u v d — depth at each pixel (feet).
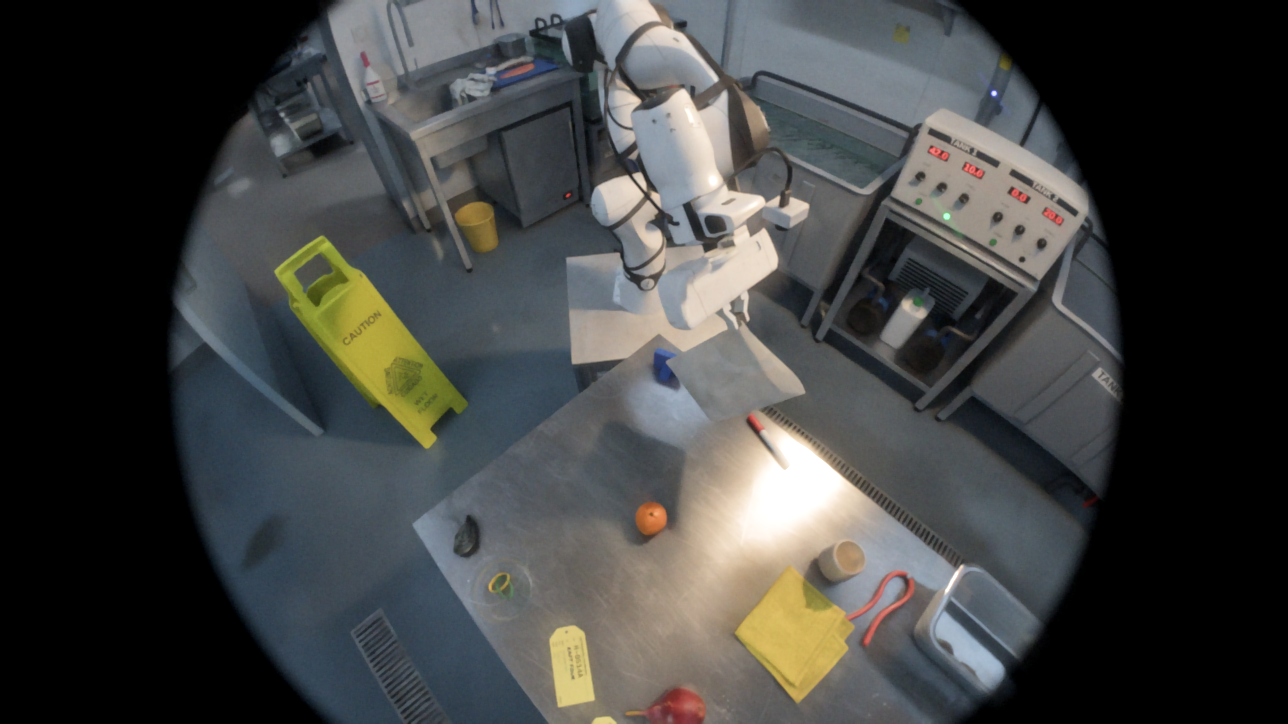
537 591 2.353
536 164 7.958
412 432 5.694
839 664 2.116
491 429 6.215
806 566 2.433
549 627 2.242
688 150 1.560
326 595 4.776
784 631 2.213
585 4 8.346
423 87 6.812
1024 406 4.931
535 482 2.737
